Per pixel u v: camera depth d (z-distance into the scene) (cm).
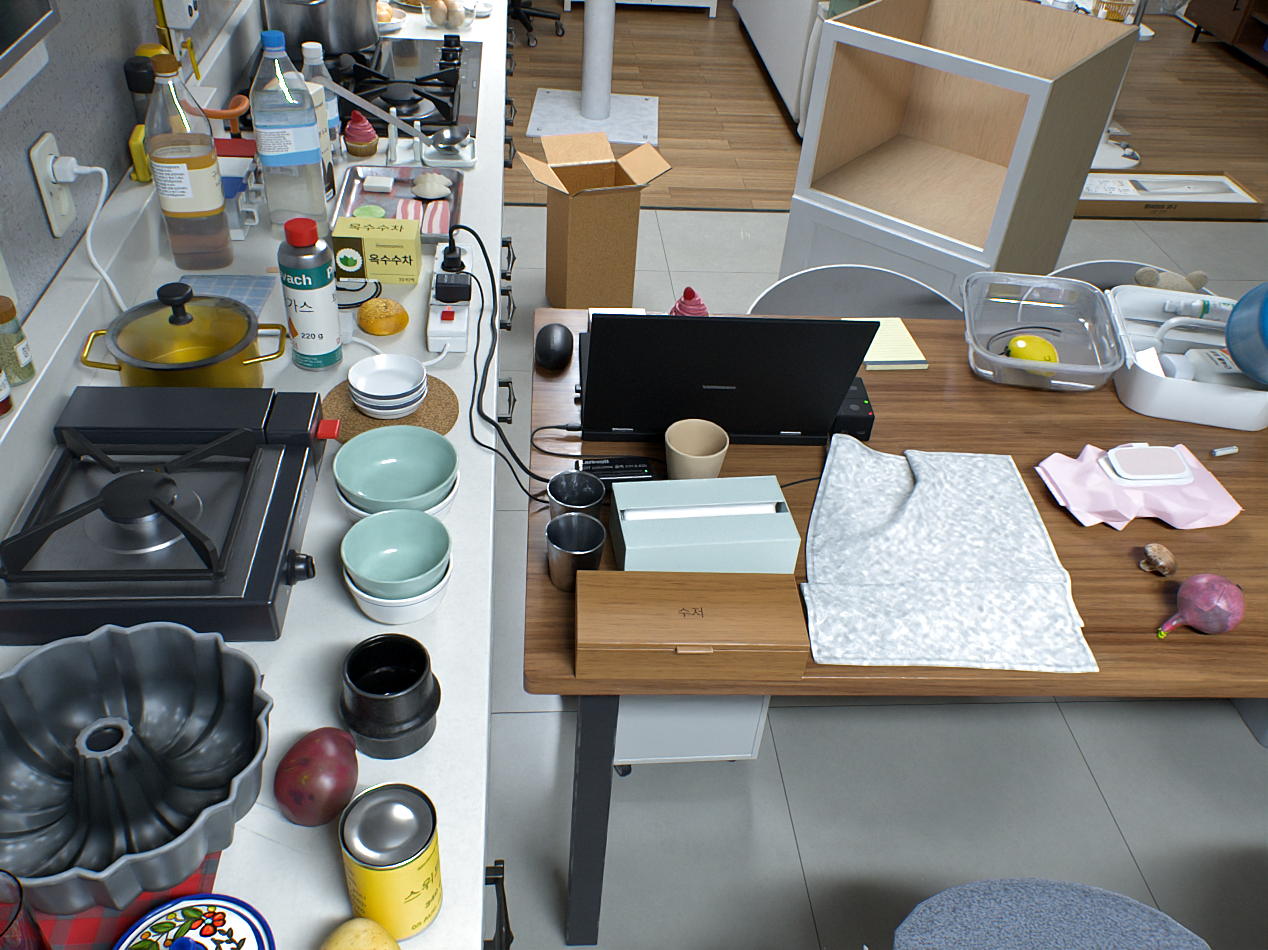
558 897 180.7
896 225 293.7
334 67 227.3
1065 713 218.8
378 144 212.1
